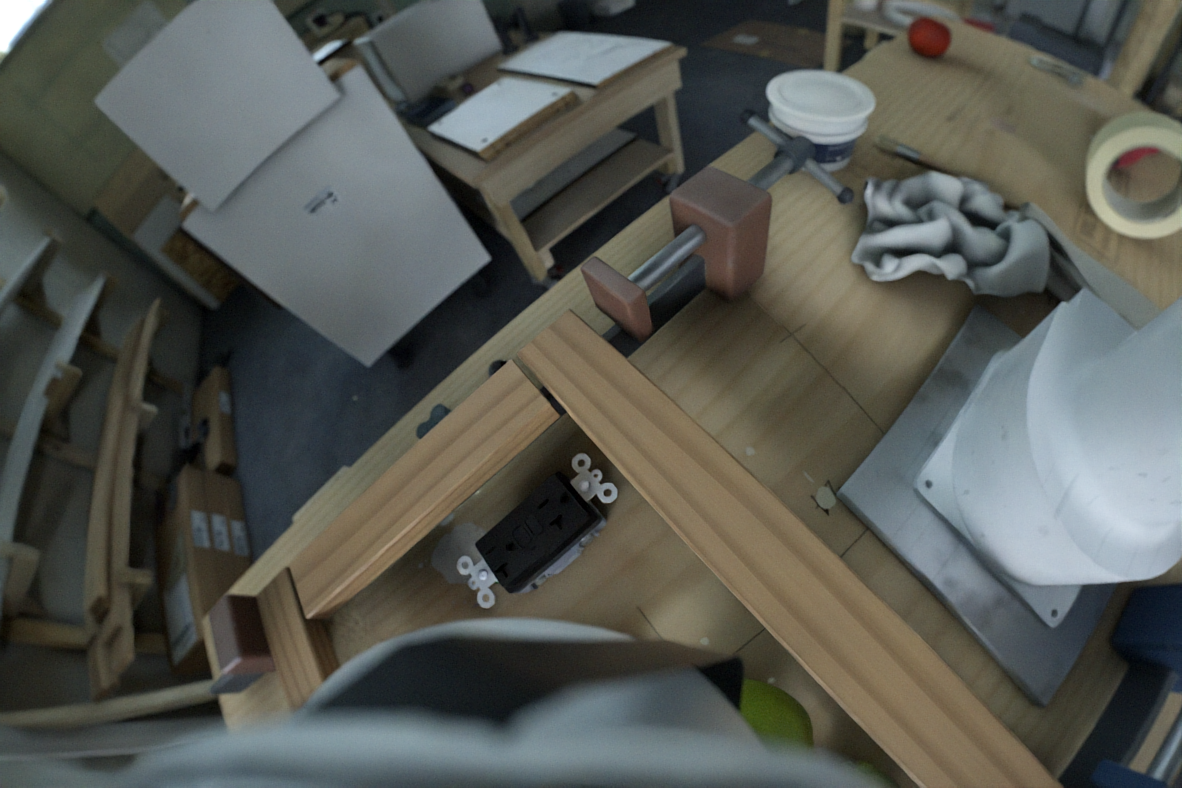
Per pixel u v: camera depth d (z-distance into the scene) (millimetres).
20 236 987
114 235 1747
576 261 1394
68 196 1377
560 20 2832
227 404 1699
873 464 199
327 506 310
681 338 284
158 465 1377
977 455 154
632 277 237
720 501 175
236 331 2076
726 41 1958
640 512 239
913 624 161
